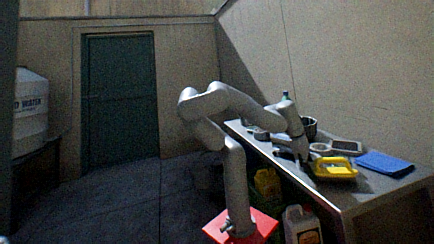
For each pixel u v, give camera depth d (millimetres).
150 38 3442
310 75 1427
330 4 1228
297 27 1532
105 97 3096
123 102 3182
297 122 799
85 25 3134
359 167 850
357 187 724
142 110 3239
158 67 3333
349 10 1108
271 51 1910
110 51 3258
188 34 3577
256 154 2059
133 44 3377
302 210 1158
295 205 1158
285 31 1686
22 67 2400
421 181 730
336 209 633
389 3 915
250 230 739
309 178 809
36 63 2870
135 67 3323
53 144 2512
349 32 1116
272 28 1871
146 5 5076
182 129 3270
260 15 2077
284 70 1726
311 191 739
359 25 1058
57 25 3026
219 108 694
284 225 1162
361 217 1109
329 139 1173
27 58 2850
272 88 1930
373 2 983
